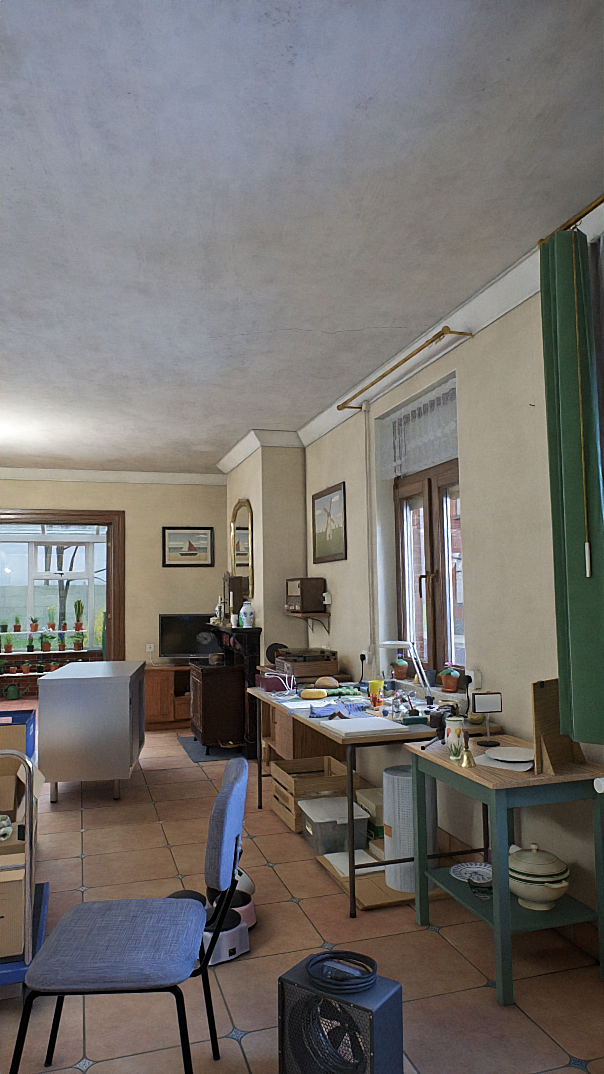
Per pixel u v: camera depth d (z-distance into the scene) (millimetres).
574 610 2387
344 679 5068
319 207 2574
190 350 4053
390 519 4748
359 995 1929
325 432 5681
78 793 5087
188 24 1739
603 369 2481
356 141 2201
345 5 1691
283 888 3384
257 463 6245
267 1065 2115
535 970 2617
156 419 5622
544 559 3010
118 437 6234
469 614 3587
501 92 1996
